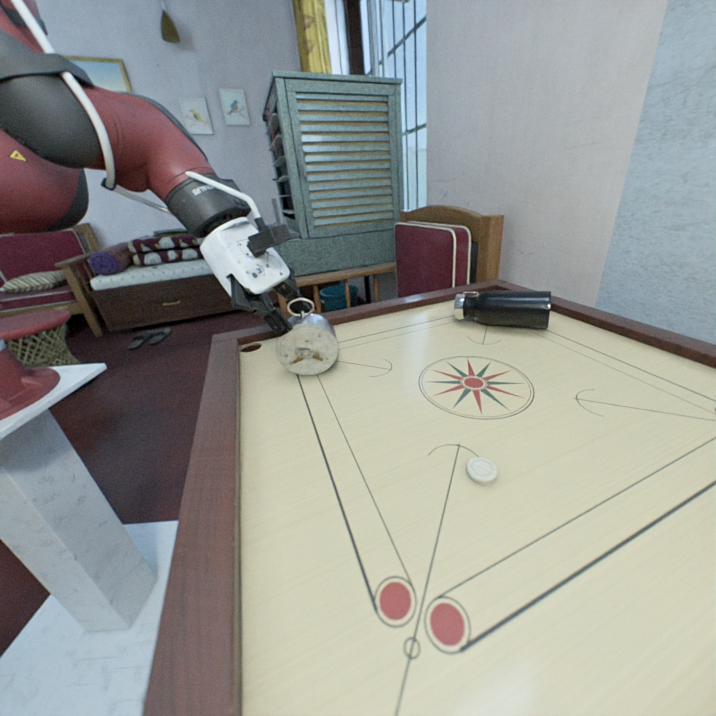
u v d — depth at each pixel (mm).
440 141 1163
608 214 684
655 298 637
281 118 1138
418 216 1257
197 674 189
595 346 559
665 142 569
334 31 1956
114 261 2224
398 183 1383
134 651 668
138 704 596
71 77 289
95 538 637
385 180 1362
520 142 849
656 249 617
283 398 475
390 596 235
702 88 512
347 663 203
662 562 244
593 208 711
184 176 403
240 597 240
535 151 813
